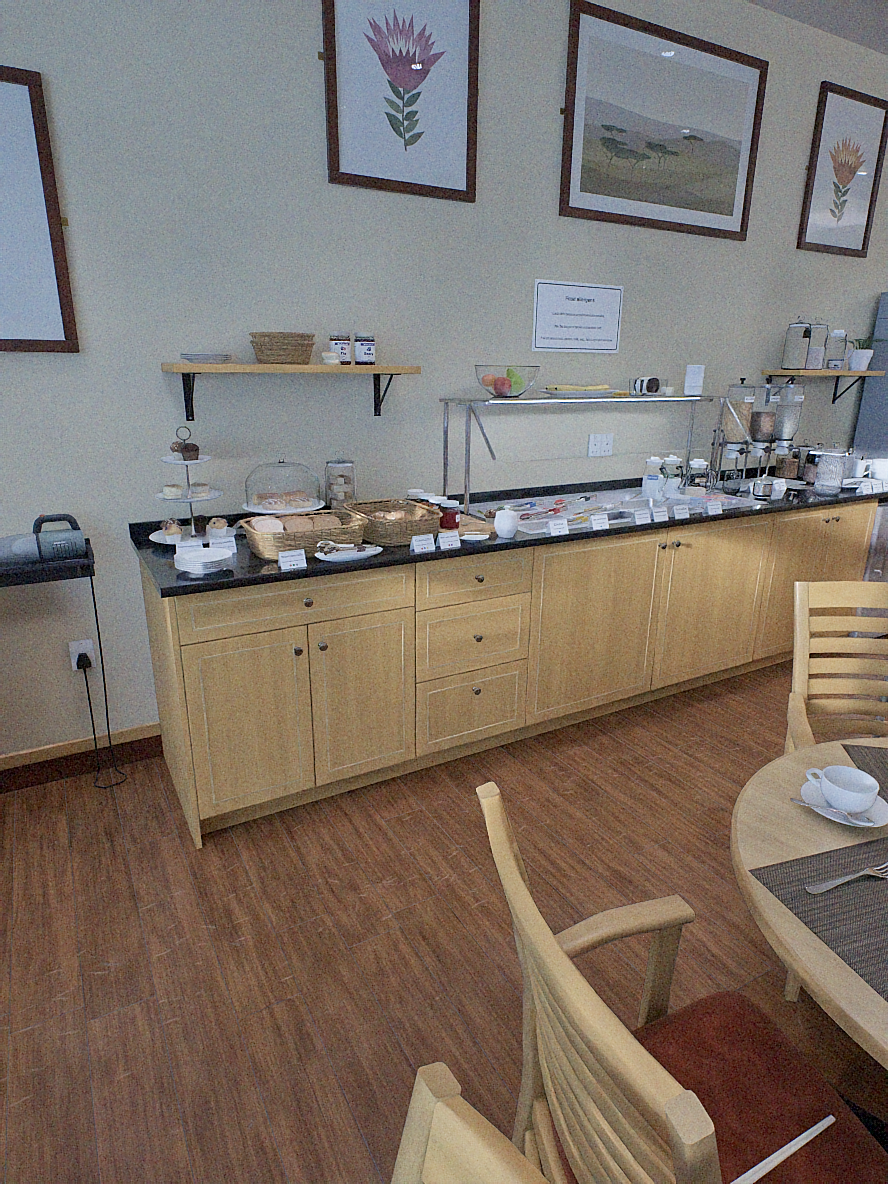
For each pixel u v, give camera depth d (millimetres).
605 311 3301
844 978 941
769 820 1269
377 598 2344
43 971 1804
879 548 3764
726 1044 1106
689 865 2214
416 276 2804
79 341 2298
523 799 2543
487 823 882
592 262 3197
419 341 2885
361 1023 1671
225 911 2008
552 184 2991
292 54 2378
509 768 2739
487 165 2825
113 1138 1417
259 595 2134
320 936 1924
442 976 1802
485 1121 533
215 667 2129
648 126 3137
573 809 2489
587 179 3057
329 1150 1400
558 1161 1005
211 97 2296
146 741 2754
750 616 3400
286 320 2602
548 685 2849
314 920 1979
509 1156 507
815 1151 956
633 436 3605
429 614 2465
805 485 3811
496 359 3086
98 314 2304
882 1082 1545
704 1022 1147
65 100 2114
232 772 2252
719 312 3669
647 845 2305
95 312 2298
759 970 1830
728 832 2374
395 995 1746
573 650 2866
